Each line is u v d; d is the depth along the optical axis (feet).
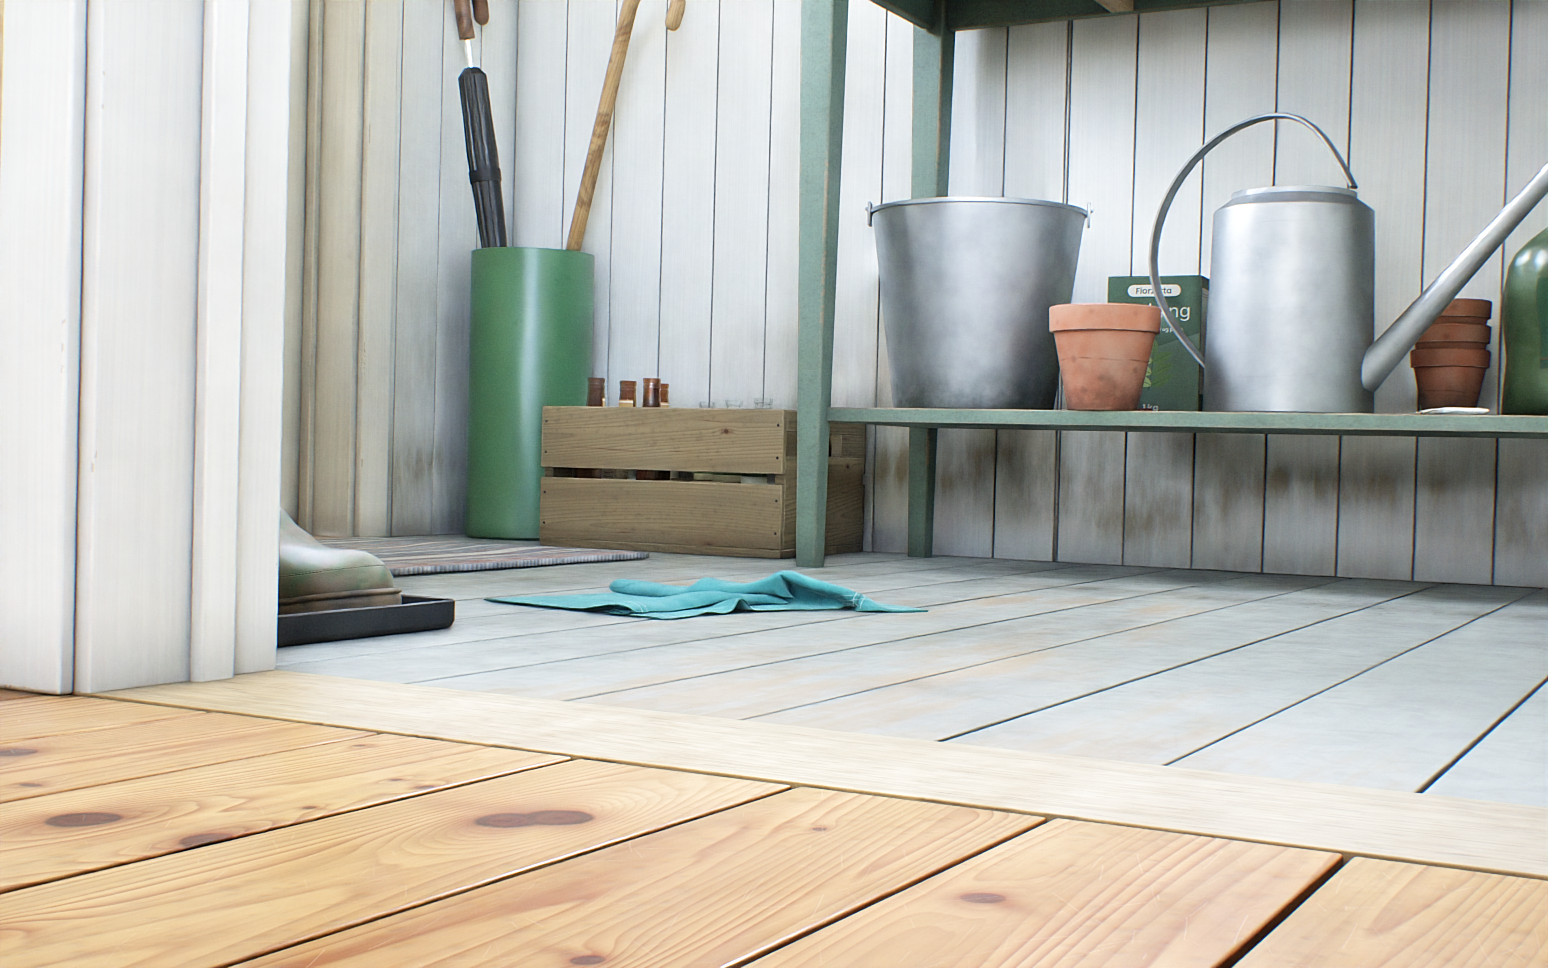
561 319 9.007
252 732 2.853
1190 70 8.028
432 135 9.212
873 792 2.468
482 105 9.025
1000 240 7.231
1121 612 5.606
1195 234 8.018
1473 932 1.814
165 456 3.344
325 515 8.823
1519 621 5.643
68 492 3.196
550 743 2.796
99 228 3.199
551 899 1.849
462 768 2.583
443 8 9.268
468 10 9.033
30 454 3.223
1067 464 8.305
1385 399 7.629
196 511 3.399
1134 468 8.153
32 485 3.221
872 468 8.782
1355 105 7.687
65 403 3.187
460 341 9.458
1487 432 6.266
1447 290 6.536
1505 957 1.724
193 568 3.402
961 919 1.808
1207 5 7.780
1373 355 6.676
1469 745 3.067
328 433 8.813
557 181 9.677
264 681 3.430
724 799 2.409
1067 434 8.305
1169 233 8.075
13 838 2.060
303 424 8.838
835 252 7.450
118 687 3.265
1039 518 8.370
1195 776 2.652
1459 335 6.969
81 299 3.217
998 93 8.466
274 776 2.483
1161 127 8.092
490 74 9.609
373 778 2.488
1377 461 7.645
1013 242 7.241
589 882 1.926
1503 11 7.405
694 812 2.317
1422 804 2.476
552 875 1.953
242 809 2.255
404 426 9.091
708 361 9.226
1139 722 3.230
